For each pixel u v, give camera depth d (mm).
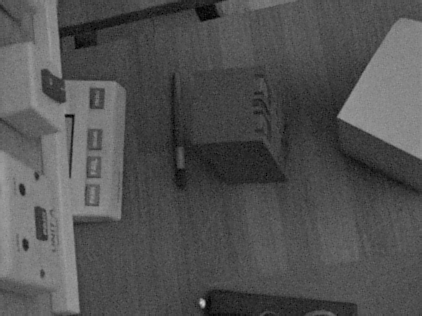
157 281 858
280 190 856
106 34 1519
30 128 605
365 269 809
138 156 906
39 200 553
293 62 895
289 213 846
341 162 849
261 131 715
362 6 895
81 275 880
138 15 1043
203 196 874
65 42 1559
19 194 521
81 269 882
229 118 717
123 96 920
